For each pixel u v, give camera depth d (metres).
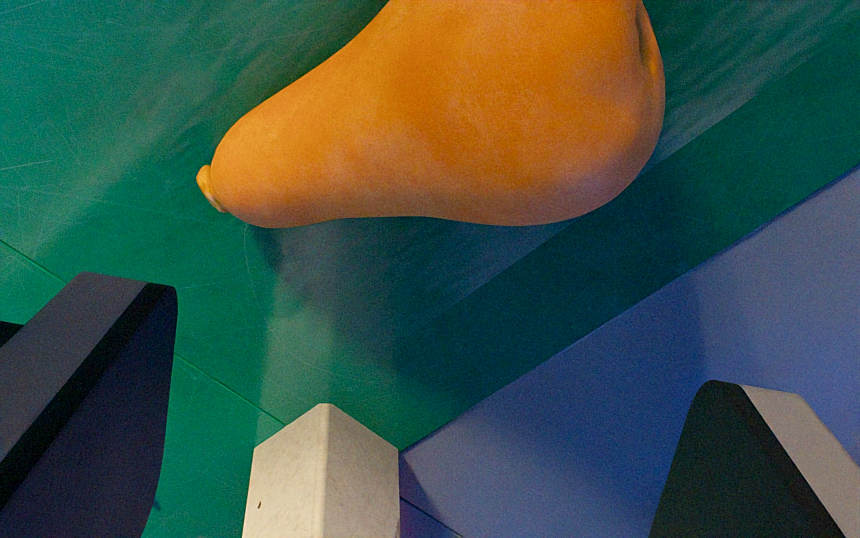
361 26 0.234
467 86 0.178
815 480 0.059
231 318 0.294
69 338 0.059
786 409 0.069
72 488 0.053
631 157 0.191
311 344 0.302
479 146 0.182
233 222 0.270
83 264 0.278
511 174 0.184
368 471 0.314
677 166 0.264
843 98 0.252
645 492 0.360
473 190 0.191
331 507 0.288
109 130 0.250
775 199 0.273
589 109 0.180
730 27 0.238
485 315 0.297
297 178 0.217
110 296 0.065
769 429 0.065
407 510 0.361
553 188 0.186
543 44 0.174
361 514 0.298
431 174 0.193
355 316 0.295
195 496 0.349
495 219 0.202
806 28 0.239
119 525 0.067
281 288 0.287
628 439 0.340
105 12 0.229
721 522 0.067
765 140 0.260
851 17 0.237
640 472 0.352
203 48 0.236
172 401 0.316
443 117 0.182
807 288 0.296
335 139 0.204
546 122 0.178
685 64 0.244
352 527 0.290
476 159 0.184
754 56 0.243
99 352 0.058
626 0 0.185
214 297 0.288
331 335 0.300
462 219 0.209
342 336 0.300
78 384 0.054
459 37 0.177
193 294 0.287
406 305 0.293
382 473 0.320
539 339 0.305
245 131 0.226
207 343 0.300
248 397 0.317
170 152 0.255
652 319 0.302
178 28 0.232
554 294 0.293
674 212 0.274
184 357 0.304
